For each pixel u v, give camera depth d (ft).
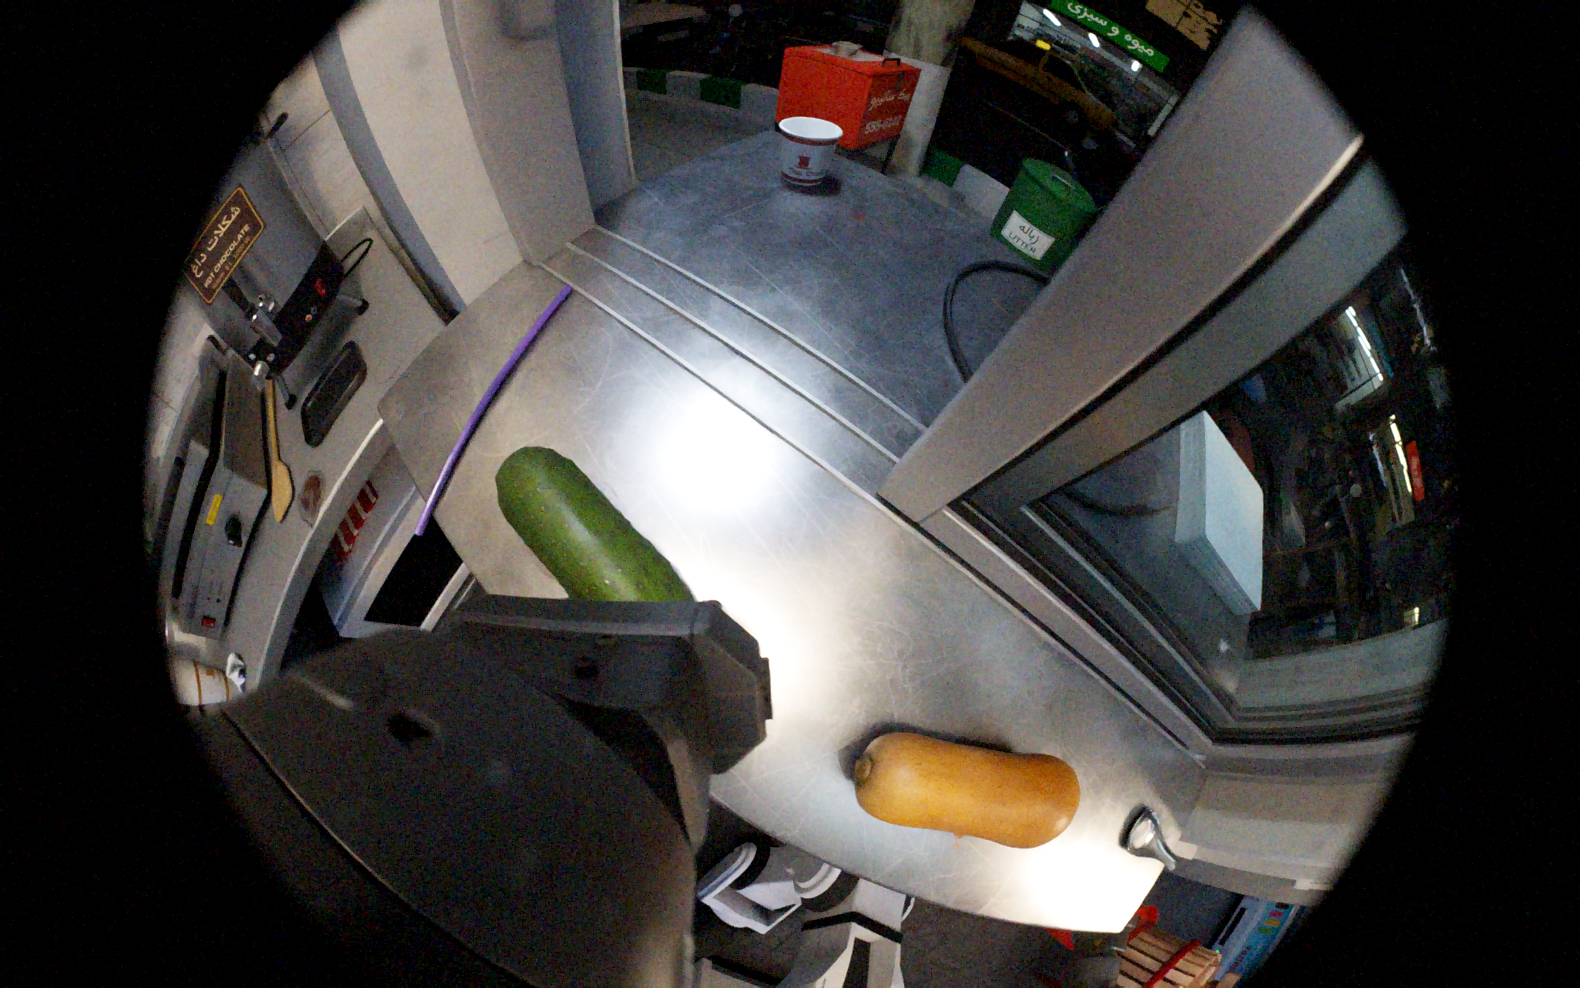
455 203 0.561
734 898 2.005
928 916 2.700
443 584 1.821
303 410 0.771
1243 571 0.763
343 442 0.819
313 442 0.750
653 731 0.216
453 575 1.855
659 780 0.217
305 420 0.772
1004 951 2.427
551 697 0.201
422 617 1.719
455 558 1.851
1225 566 0.754
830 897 1.297
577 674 0.243
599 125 0.732
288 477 0.688
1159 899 2.528
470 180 0.551
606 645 0.293
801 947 1.080
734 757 0.352
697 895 1.943
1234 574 0.748
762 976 2.207
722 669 0.348
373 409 0.881
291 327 0.582
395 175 0.361
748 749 0.353
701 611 0.387
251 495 0.518
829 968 0.824
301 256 0.491
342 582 1.111
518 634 0.301
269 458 0.687
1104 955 0.582
